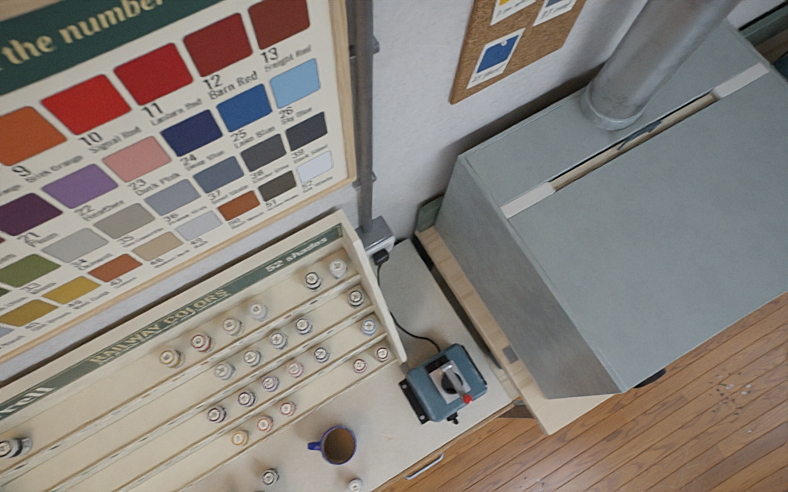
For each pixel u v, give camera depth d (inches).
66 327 32.17
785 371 85.97
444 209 48.41
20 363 35.00
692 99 41.06
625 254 37.61
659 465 81.83
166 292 37.30
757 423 83.77
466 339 53.99
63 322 32.01
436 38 27.35
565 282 37.00
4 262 23.95
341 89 25.41
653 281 37.12
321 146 29.67
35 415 42.01
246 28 19.35
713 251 37.77
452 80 32.23
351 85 26.91
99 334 37.58
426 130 36.50
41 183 20.79
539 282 37.83
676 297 36.85
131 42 17.32
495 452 81.88
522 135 39.99
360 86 25.84
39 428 41.80
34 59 16.15
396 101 30.78
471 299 52.69
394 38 25.43
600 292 36.85
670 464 81.90
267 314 43.56
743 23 55.23
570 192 38.81
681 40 31.05
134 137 21.24
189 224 29.59
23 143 18.65
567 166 39.36
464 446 82.02
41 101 17.53
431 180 46.21
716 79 41.49
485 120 40.73
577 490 80.68
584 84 45.64
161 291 36.71
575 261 37.42
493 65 32.25
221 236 32.96
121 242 27.56
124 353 38.96
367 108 27.65
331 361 49.05
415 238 61.17
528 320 43.64
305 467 50.54
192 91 20.69
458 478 80.81
